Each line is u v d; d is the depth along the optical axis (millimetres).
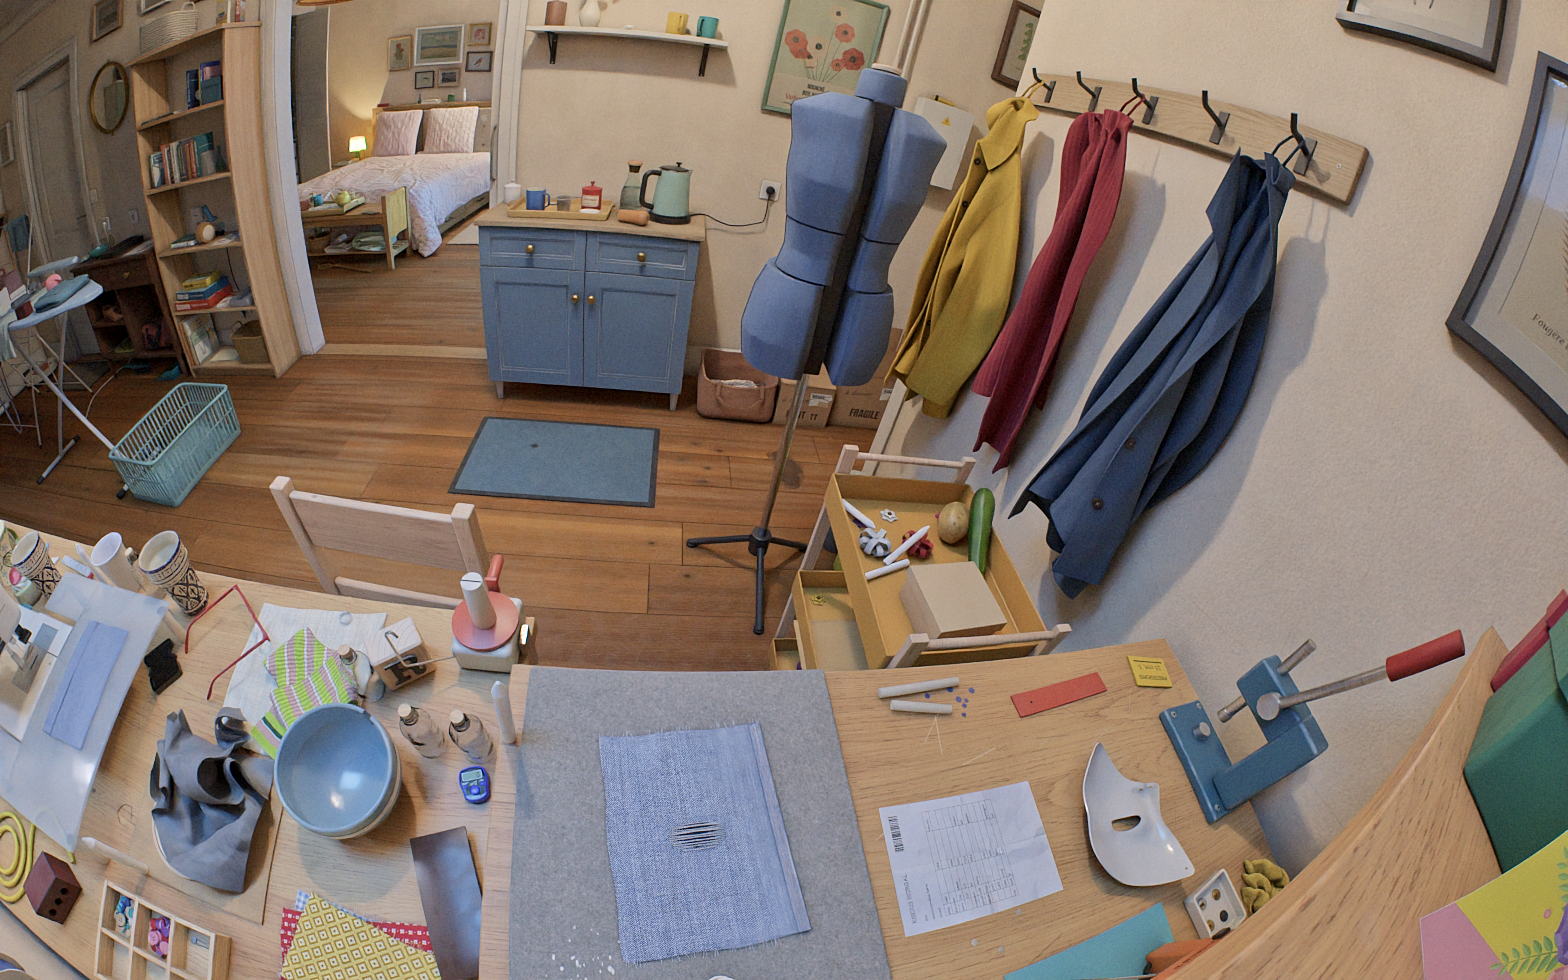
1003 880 391
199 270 1687
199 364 1808
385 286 2933
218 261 1704
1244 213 487
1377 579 378
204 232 1434
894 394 1818
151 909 188
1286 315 516
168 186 1181
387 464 1776
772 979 298
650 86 1758
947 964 327
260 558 1298
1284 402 530
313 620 552
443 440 1951
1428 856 60
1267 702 412
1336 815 351
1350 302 412
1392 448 368
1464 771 82
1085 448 766
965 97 1899
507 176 1890
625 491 1955
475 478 1828
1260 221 484
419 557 726
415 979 295
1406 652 263
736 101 1851
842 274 1085
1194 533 682
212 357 1882
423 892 364
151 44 705
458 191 3823
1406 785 83
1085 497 754
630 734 437
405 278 3068
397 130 4074
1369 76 284
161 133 1087
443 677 564
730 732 460
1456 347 270
